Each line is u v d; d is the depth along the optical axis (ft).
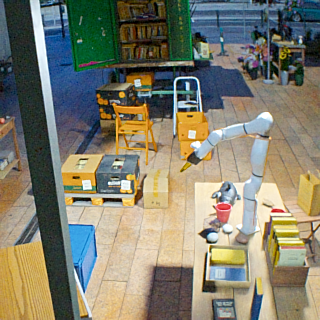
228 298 6.566
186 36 20.034
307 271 6.320
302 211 10.364
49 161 3.716
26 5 3.166
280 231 6.837
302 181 10.316
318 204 9.961
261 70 31.394
